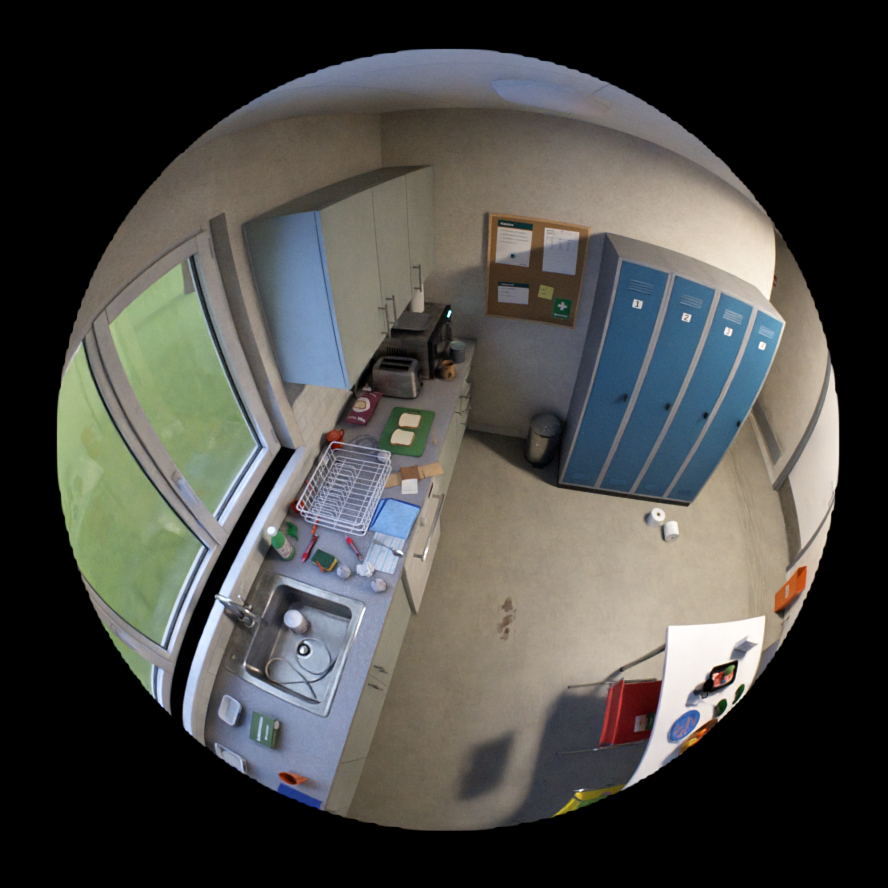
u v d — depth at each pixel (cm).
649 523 261.5
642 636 203.8
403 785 140.3
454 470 305.3
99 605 55.1
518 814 114.4
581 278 215.3
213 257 99.0
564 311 235.9
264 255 109.4
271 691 110.9
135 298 70.6
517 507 280.4
